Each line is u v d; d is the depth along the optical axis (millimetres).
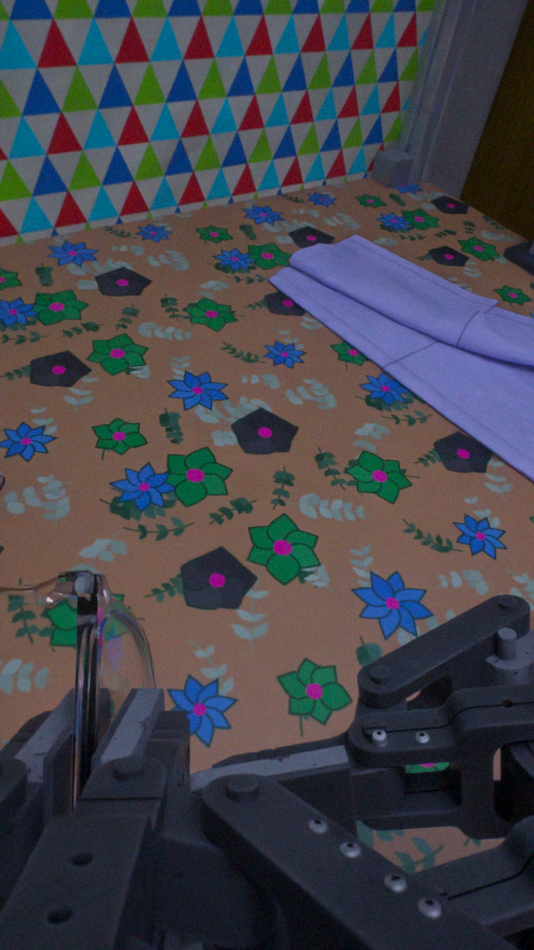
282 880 80
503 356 619
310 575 438
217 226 753
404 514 487
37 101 596
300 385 575
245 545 448
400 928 70
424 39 811
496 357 623
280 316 644
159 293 643
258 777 103
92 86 616
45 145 625
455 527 485
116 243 697
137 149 683
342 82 780
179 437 510
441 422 566
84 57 596
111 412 519
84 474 472
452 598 441
